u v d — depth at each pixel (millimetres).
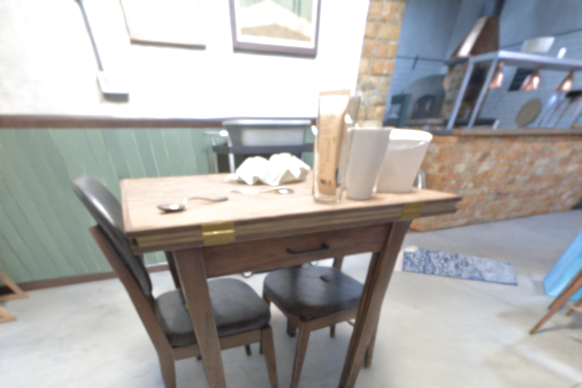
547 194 3729
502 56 2405
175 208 505
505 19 4413
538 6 4060
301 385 1296
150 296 1000
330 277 1130
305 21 1718
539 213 3929
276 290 1039
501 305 1880
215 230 470
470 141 2748
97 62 1521
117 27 1469
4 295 2060
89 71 1531
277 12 1647
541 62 2603
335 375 1348
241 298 974
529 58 2506
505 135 2858
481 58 2498
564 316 1762
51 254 2015
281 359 1447
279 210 523
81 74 1527
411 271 2341
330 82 1980
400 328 1668
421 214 619
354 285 1072
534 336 1592
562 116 4161
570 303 1894
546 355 1456
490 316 1769
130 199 626
